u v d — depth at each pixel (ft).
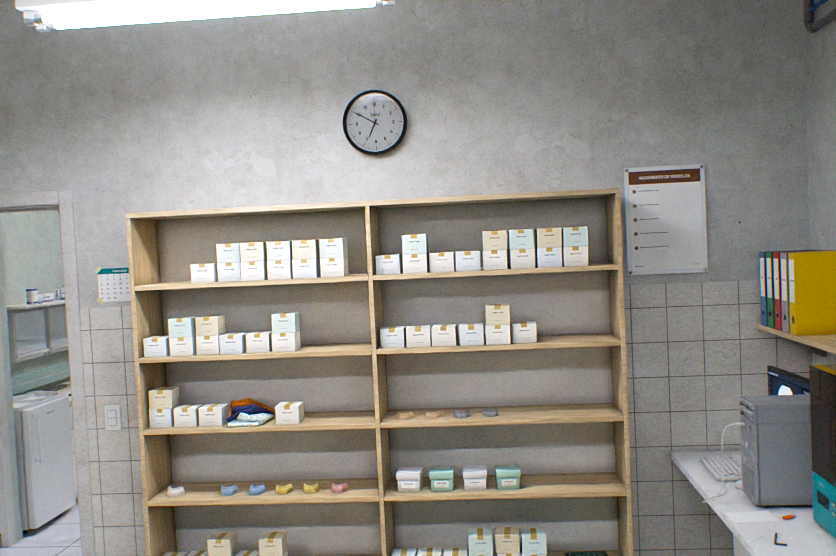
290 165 12.247
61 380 23.903
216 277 11.569
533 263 11.146
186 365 12.416
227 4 8.990
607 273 11.856
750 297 11.776
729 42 11.667
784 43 11.608
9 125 12.564
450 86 12.007
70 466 20.187
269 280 11.320
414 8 11.998
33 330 22.153
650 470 11.998
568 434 12.004
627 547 11.199
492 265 11.190
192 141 12.349
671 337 11.889
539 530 11.480
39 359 22.797
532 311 11.966
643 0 11.735
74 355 12.604
